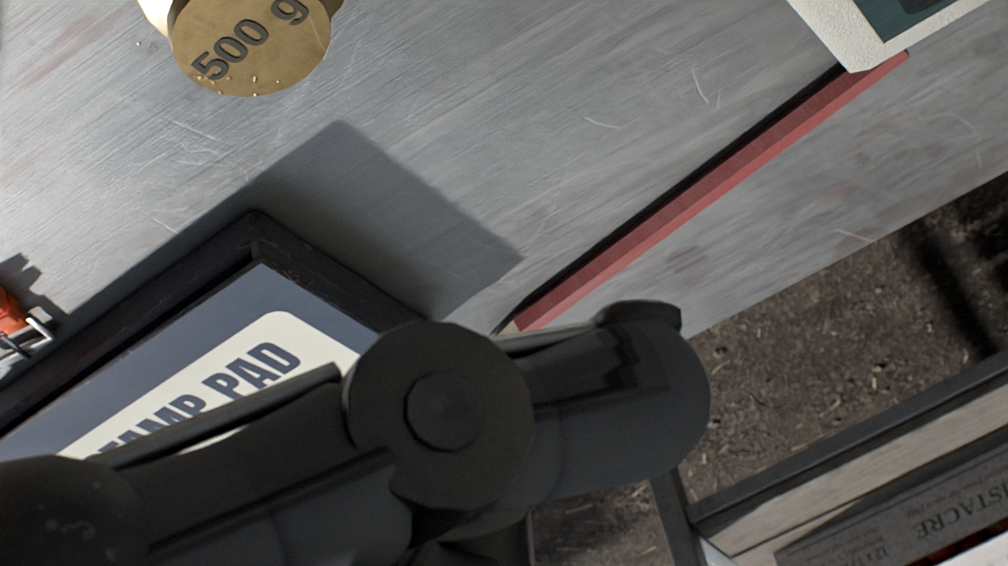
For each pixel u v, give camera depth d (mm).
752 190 383
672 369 110
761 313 1976
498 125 344
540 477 106
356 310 362
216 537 92
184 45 239
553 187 366
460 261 382
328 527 96
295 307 352
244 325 353
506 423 103
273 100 323
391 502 98
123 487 93
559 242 384
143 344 351
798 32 339
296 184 346
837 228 404
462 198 362
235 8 235
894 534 1832
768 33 338
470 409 101
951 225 1907
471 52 324
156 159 330
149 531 91
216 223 351
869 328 2066
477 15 316
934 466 1816
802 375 2129
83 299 363
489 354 104
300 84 321
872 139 376
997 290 2060
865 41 291
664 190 376
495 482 101
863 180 389
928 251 1945
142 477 95
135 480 94
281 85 251
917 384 2224
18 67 299
